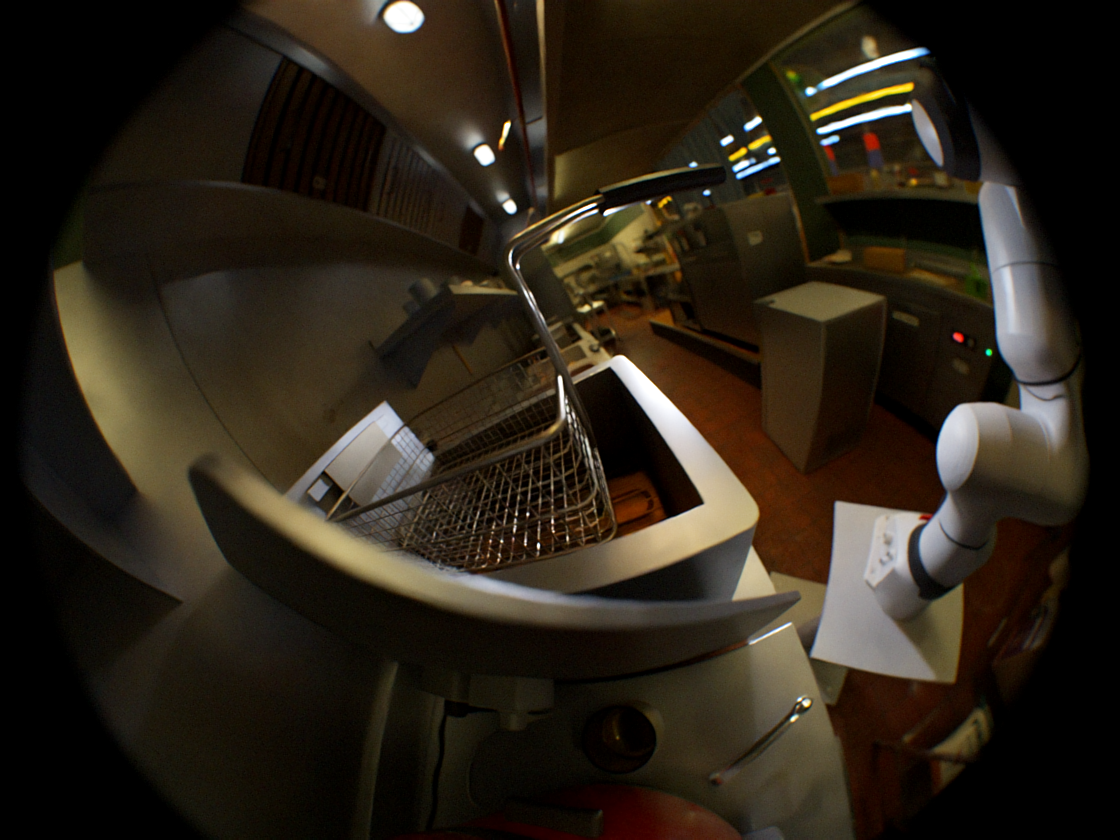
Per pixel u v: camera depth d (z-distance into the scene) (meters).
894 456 0.514
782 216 0.782
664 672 0.200
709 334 2.037
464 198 1.081
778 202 0.731
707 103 0.637
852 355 0.494
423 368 0.650
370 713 0.167
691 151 1.322
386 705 0.191
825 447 0.758
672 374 2.317
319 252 0.395
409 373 0.656
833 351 0.515
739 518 0.094
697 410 1.730
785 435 0.972
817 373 0.593
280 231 0.248
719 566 0.108
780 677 0.118
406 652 0.114
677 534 0.108
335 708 0.132
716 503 0.107
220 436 0.159
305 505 0.172
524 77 0.262
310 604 0.064
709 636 0.070
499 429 0.377
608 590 0.112
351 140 0.239
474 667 0.121
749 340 1.391
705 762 0.083
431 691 0.170
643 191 0.110
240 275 0.182
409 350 0.616
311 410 0.339
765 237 0.901
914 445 0.426
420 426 0.642
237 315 0.191
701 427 1.579
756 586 0.219
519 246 2.334
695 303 1.926
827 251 0.876
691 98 0.608
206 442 0.135
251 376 0.224
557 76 0.203
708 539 0.096
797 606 0.520
